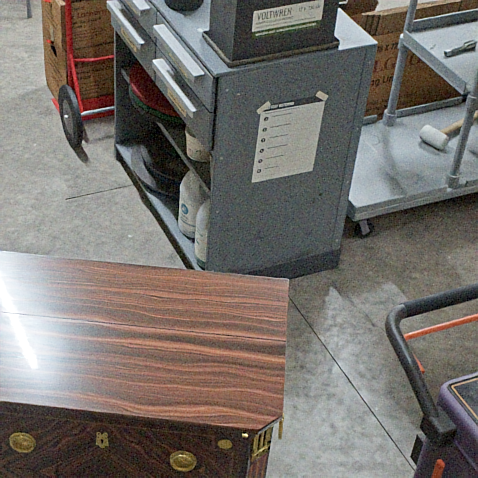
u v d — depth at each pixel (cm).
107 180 400.1
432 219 383.4
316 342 334.7
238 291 236.0
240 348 222.3
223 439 211.2
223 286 237.2
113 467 222.7
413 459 209.5
